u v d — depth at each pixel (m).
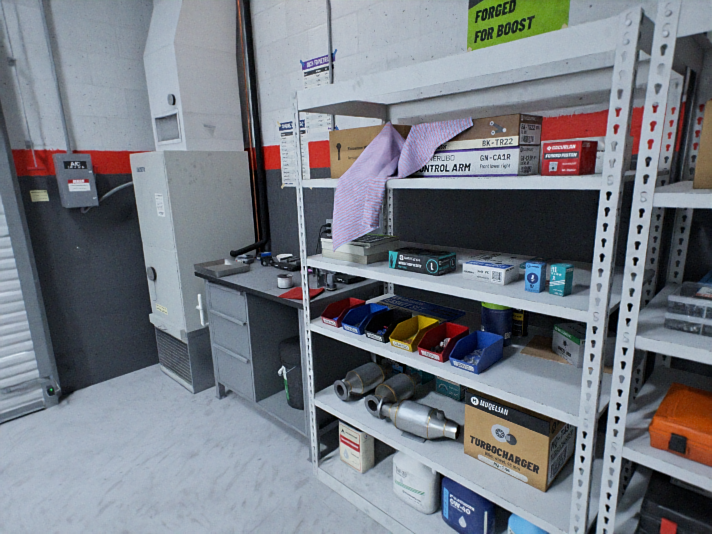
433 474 1.817
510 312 1.637
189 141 2.827
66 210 2.976
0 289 2.716
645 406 1.312
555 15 1.662
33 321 2.823
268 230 3.265
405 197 2.311
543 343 1.680
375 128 1.678
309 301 2.013
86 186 2.939
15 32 2.674
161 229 2.905
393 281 1.581
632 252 1.035
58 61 2.838
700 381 1.450
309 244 2.953
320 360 2.285
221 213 3.008
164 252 2.942
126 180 3.215
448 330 1.718
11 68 2.681
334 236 1.707
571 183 1.102
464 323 1.926
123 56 3.096
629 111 0.998
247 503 2.041
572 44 1.046
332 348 2.337
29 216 2.838
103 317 3.233
